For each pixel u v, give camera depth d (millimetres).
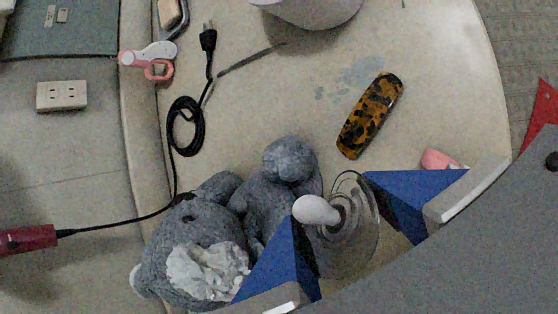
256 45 322
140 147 441
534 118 538
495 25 577
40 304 261
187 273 160
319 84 280
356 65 250
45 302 270
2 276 217
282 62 303
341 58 259
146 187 443
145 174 444
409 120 227
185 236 201
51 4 292
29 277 259
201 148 412
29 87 290
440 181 73
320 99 282
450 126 202
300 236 110
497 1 532
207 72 369
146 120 454
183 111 429
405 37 213
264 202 271
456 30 178
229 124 369
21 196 275
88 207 369
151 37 466
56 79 331
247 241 238
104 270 372
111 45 403
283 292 63
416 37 206
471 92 183
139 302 410
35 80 298
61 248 319
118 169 421
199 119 400
